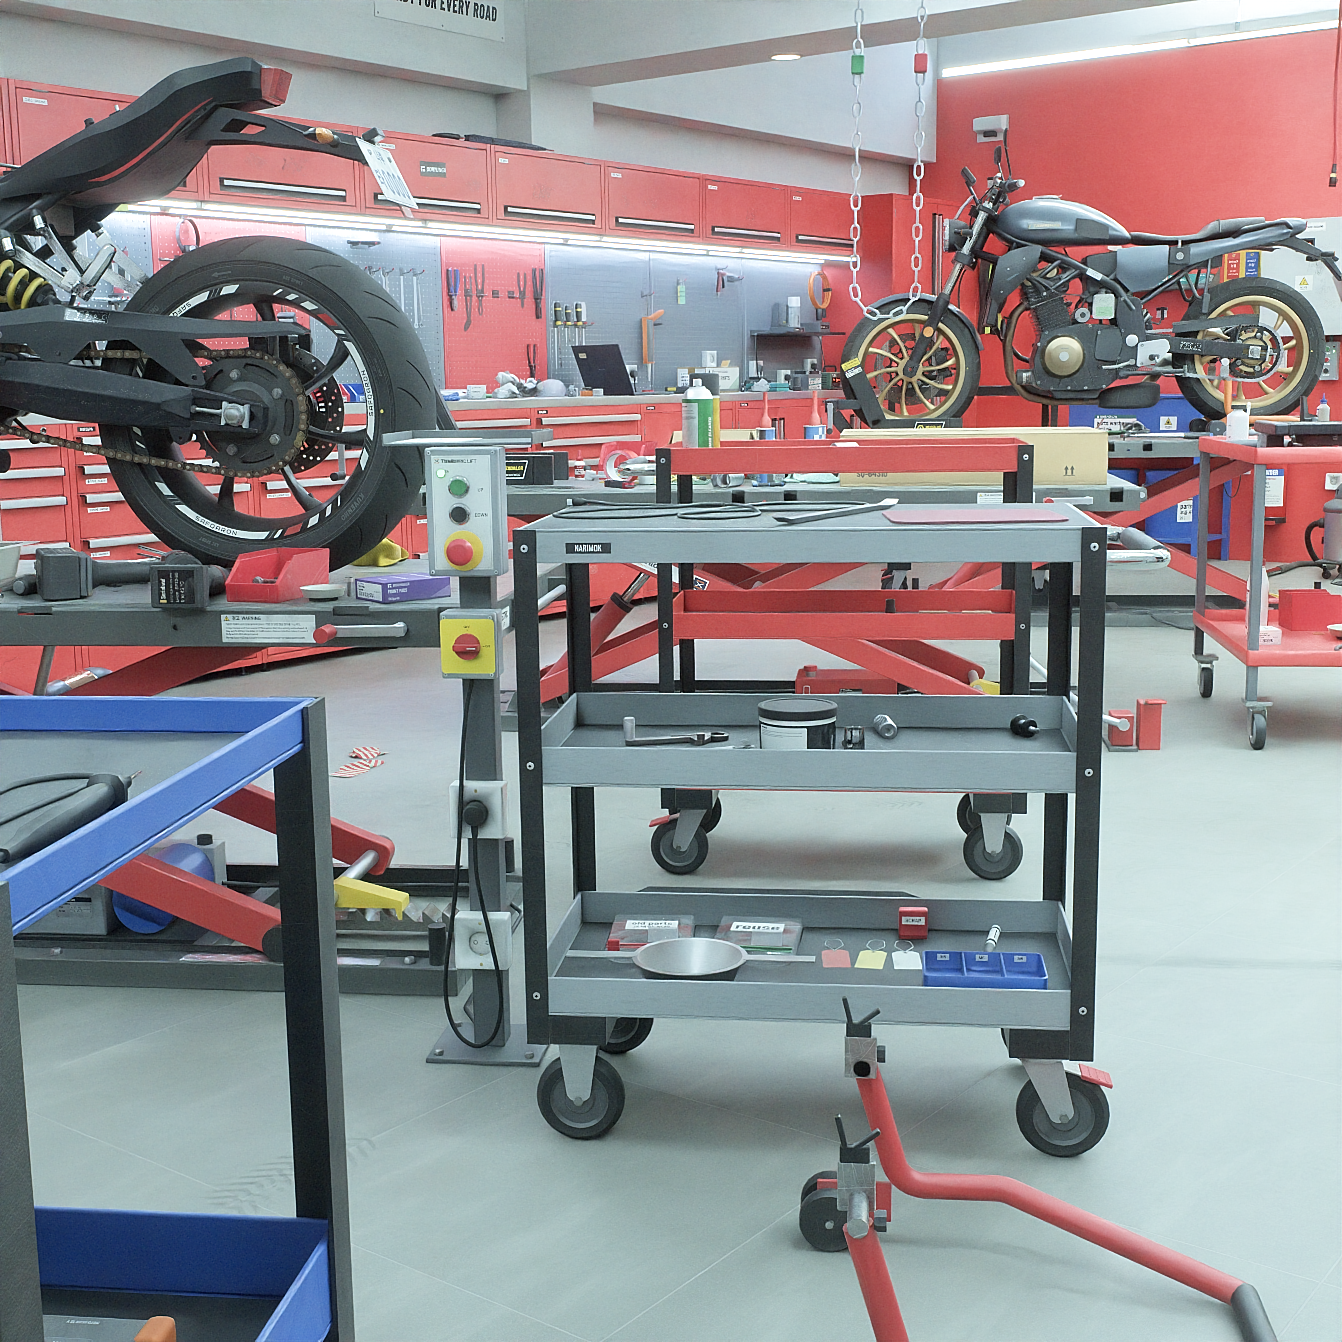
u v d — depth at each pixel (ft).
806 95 31.054
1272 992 9.922
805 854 12.921
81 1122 8.411
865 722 8.885
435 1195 7.603
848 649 17.130
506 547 8.716
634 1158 7.934
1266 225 23.539
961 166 34.536
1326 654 16.045
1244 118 31.138
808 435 18.138
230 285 10.227
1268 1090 8.577
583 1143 8.098
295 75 22.845
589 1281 6.860
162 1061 9.153
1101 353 24.086
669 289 29.331
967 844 12.147
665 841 12.413
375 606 9.529
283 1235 3.405
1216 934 10.953
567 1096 8.078
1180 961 10.464
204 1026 9.643
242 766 2.858
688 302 29.772
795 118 30.847
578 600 8.978
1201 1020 9.511
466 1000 9.986
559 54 24.961
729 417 28.451
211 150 20.759
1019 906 8.945
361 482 10.327
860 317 32.581
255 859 13.008
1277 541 31.815
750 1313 6.608
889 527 7.390
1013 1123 8.244
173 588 9.495
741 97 29.535
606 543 7.539
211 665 10.213
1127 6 21.150
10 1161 2.073
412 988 10.068
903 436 16.758
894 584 27.010
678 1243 7.150
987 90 33.989
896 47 33.294
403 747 16.903
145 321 10.159
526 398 25.147
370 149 10.118
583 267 27.557
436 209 23.813
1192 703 18.531
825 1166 7.825
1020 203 24.056
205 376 10.237
